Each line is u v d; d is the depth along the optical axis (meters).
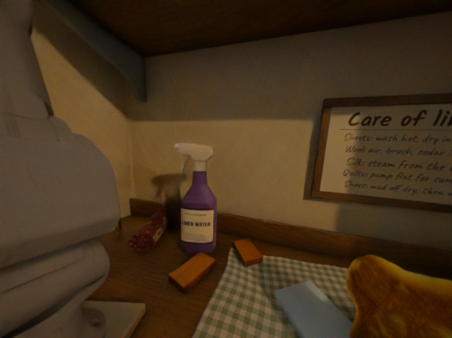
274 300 0.268
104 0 0.321
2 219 0.065
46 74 0.366
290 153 0.428
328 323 0.222
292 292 0.272
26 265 0.100
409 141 0.344
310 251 0.420
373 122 0.357
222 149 0.483
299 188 0.435
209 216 0.368
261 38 0.399
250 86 0.431
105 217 0.098
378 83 0.352
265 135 0.440
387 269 0.176
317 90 0.388
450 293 0.130
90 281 0.174
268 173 0.453
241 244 0.404
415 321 0.143
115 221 0.105
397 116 0.344
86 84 0.440
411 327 0.144
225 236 0.473
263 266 0.350
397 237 0.385
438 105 0.322
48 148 0.096
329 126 0.383
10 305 0.123
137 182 0.603
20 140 0.089
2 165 0.073
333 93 0.379
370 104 0.349
